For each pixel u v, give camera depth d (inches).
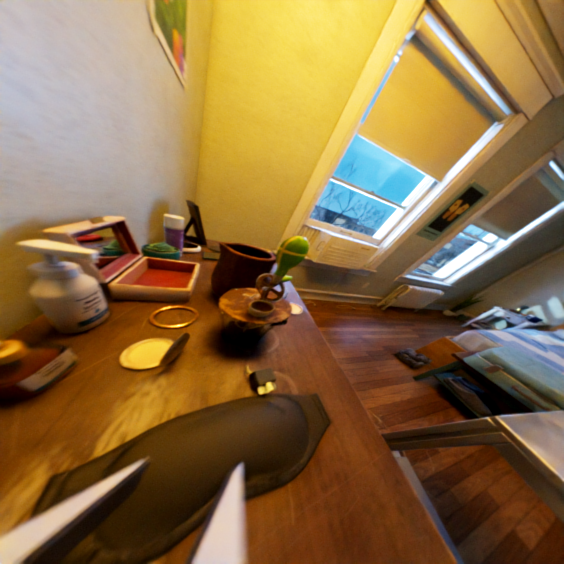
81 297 8.34
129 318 11.31
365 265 74.30
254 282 14.49
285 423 7.90
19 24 6.87
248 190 43.22
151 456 5.90
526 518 28.77
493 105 39.77
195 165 35.28
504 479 33.33
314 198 47.10
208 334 11.90
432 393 48.65
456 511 27.16
